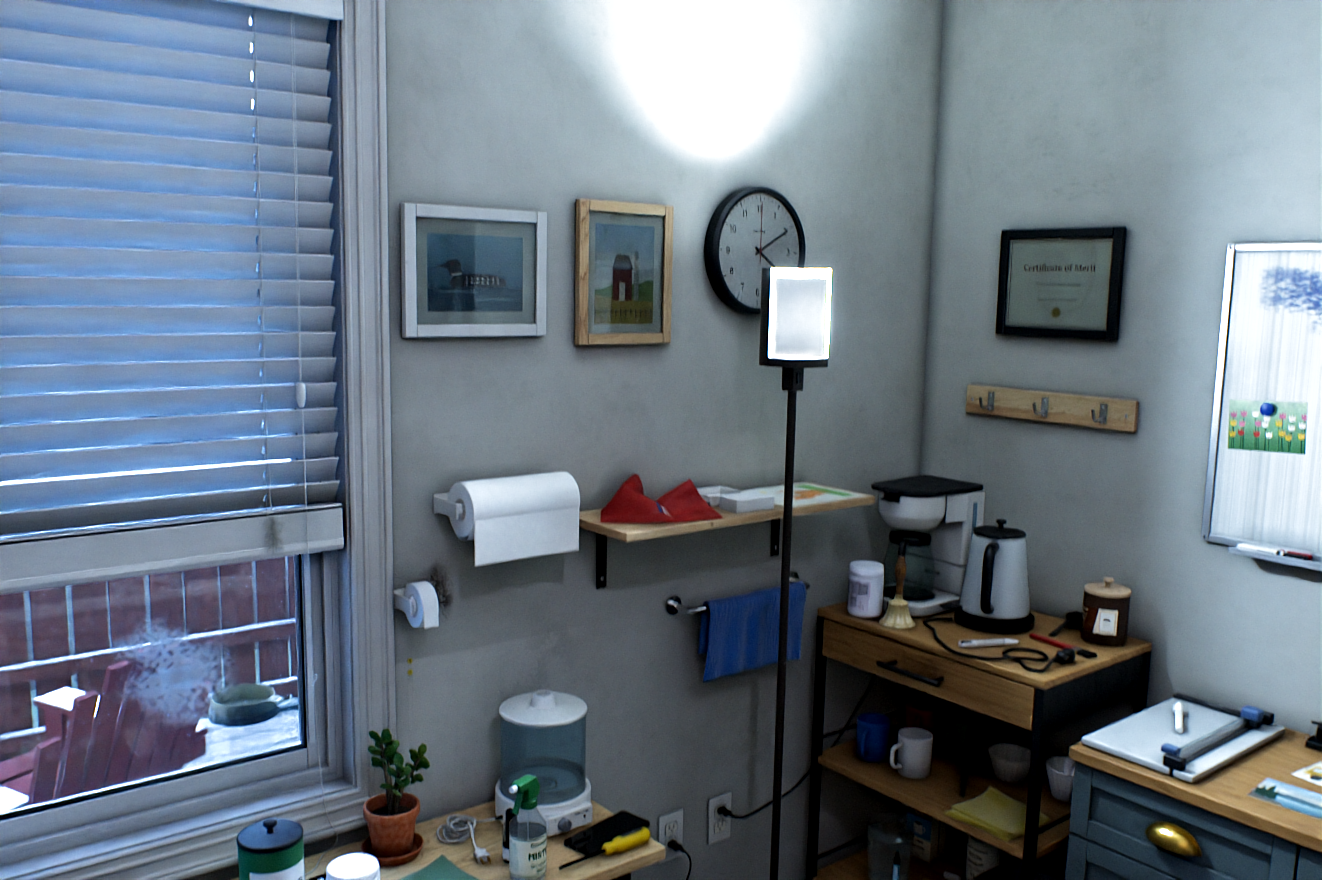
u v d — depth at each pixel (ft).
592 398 7.418
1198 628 7.815
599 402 7.457
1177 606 7.925
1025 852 7.407
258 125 5.880
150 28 5.499
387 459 6.495
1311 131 6.990
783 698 7.558
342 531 6.405
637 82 7.318
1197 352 7.675
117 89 5.456
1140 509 8.092
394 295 6.455
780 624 7.489
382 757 6.449
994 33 8.744
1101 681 7.672
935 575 8.970
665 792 8.284
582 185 7.156
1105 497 8.304
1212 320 7.577
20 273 5.326
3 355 5.307
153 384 5.762
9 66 5.136
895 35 8.786
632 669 7.933
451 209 6.528
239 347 5.988
